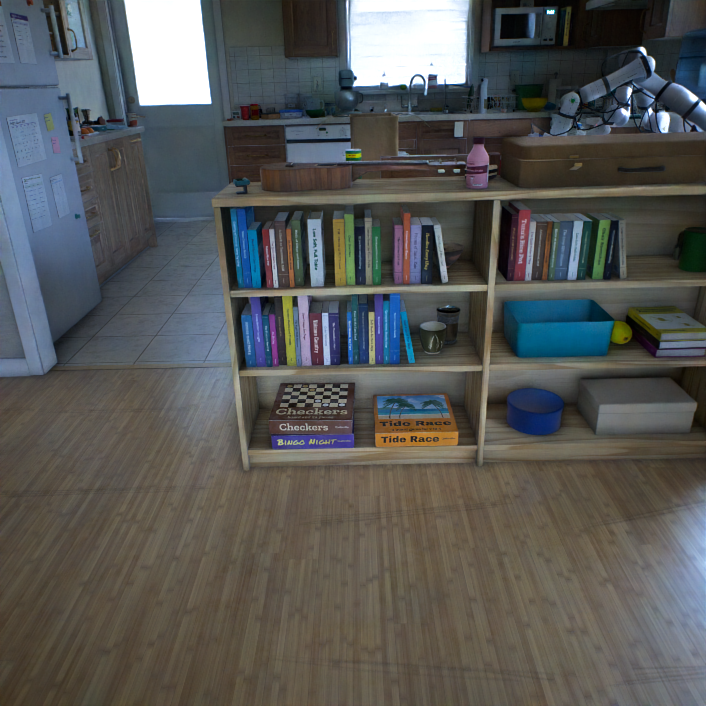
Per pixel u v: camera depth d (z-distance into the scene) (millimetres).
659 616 1476
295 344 1915
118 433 2323
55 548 1751
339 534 1773
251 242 1787
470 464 2075
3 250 2572
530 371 2233
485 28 5101
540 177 1705
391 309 1867
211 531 1799
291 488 1979
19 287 2637
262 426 2184
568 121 2732
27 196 2833
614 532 1749
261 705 1292
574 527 1773
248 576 1631
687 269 1876
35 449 2235
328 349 1928
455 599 1540
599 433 2072
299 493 1954
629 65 2637
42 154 2977
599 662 1365
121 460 2154
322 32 4979
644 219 2011
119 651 1425
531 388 2210
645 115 3103
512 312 2109
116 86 5433
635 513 1822
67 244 3216
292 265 1814
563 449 2062
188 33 5379
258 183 1944
